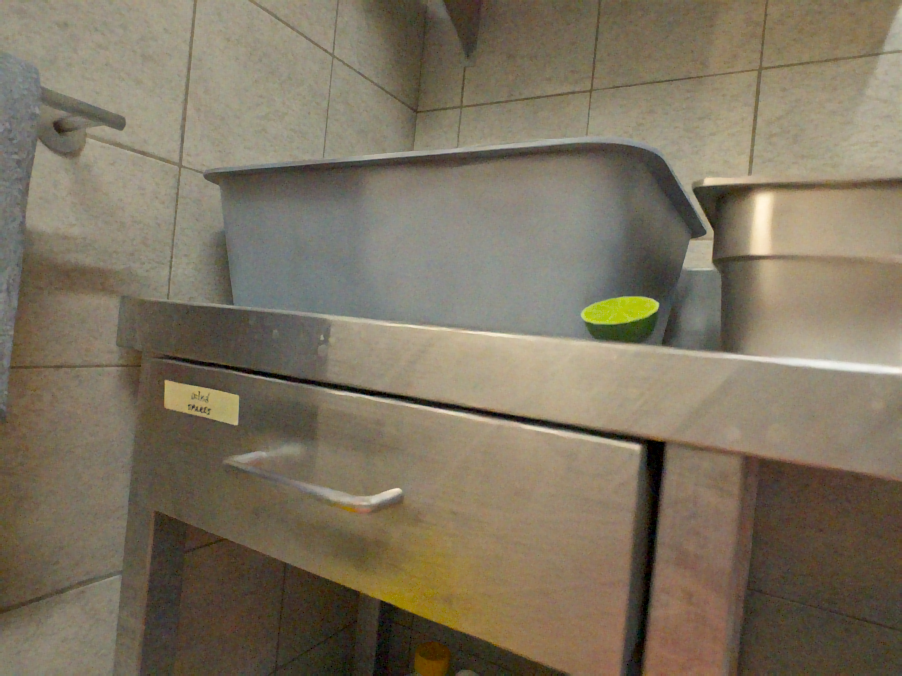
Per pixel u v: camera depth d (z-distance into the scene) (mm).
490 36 859
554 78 806
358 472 368
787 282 308
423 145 911
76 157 492
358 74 792
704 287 661
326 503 333
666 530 293
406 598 345
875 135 620
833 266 298
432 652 711
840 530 620
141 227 546
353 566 366
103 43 503
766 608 651
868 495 609
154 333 485
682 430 276
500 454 319
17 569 480
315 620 811
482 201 408
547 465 305
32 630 494
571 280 382
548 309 391
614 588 285
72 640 523
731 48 694
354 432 370
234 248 544
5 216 372
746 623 660
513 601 311
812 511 633
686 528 288
